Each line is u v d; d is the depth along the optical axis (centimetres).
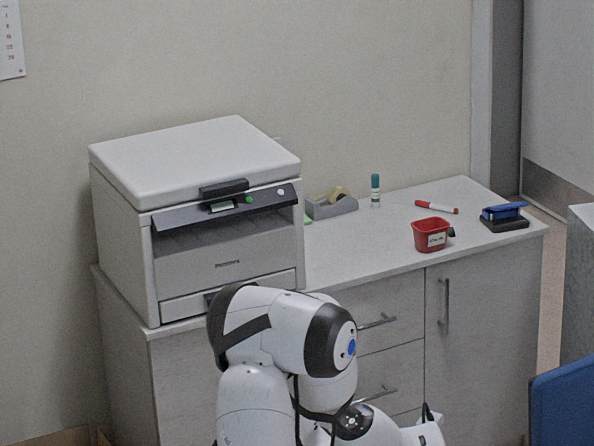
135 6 330.1
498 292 362.4
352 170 378.7
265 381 173.0
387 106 376.4
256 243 319.9
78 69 329.1
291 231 323.3
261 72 353.7
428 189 387.3
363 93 371.1
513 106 551.4
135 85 338.0
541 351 446.6
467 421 374.9
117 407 360.9
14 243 338.0
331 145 372.4
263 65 353.2
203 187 306.9
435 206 372.6
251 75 352.6
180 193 305.3
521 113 554.8
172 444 329.9
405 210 374.1
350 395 193.5
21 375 352.7
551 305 476.5
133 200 303.3
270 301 177.7
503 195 566.5
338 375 189.2
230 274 319.6
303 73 359.8
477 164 397.5
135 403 341.4
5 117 324.6
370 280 338.6
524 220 360.3
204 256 314.4
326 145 371.6
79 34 325.8
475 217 367.9
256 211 312.4
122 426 360.6
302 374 178.2
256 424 172.8
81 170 339.5
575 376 254.0
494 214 361.3
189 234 320.3
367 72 369.2
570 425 256.6
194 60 343.2
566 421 255.6
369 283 340.4
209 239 317.2
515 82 547.4
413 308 350.2
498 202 376.9
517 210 362.2
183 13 336.9
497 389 375.9
